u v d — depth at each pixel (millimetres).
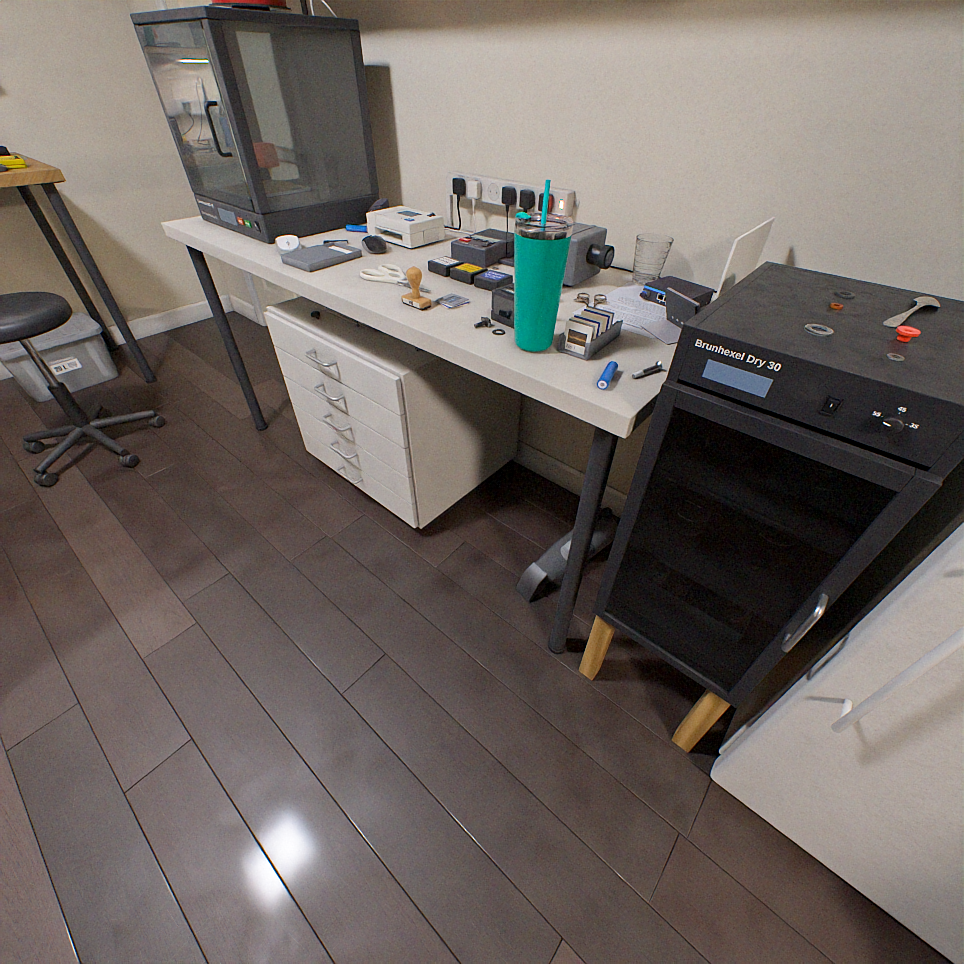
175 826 923
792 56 784
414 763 1012
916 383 458
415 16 1180
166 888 853
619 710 1103
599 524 1411
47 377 1605
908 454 476
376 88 1367
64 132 2014
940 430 449
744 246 791
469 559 1437
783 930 823
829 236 869
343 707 1099
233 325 2700
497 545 1480
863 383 471
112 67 2037
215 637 1228
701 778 999
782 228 908
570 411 720
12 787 968
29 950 791
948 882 684
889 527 506
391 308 938
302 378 1436
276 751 1026
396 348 1198
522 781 990
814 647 746
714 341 545
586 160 1084
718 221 972
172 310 2616
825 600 589
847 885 870
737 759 867
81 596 1316
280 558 1428
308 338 1278
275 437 1893
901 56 709
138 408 2037
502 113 1158
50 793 962
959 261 776
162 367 2315
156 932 810
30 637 1221
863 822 736
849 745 677
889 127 753
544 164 1153
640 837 920
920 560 550
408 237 1222
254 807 948
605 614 931
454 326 877
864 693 617
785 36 777
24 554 1426
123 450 1701
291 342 1360
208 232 1342
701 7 827
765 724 778
